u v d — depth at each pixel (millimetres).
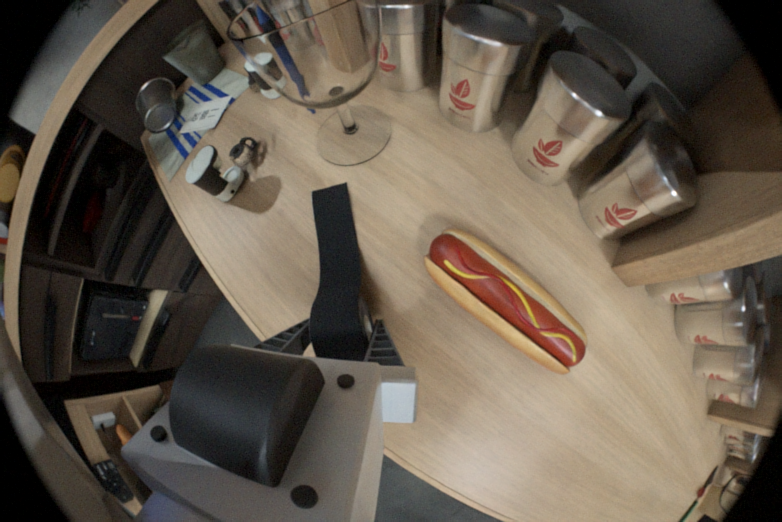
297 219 218
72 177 194
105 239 339
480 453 171
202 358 55
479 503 161
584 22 142
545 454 163
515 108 219
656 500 111
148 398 663
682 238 99
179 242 564
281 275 211
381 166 219
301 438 55
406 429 181
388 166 218
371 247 207
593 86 104
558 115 127
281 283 210
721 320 93
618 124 104
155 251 468
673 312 167
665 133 95
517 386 179
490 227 201
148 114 217
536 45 153
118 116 224
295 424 54
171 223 476
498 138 214
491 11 121
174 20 188
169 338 705
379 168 219
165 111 243
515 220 200
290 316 204
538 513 149
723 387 100
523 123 174
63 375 235
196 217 232
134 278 447
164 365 734
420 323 194
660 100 99
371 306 200
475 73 148
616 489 137
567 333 154
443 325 193
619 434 154
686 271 101
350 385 78
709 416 117
